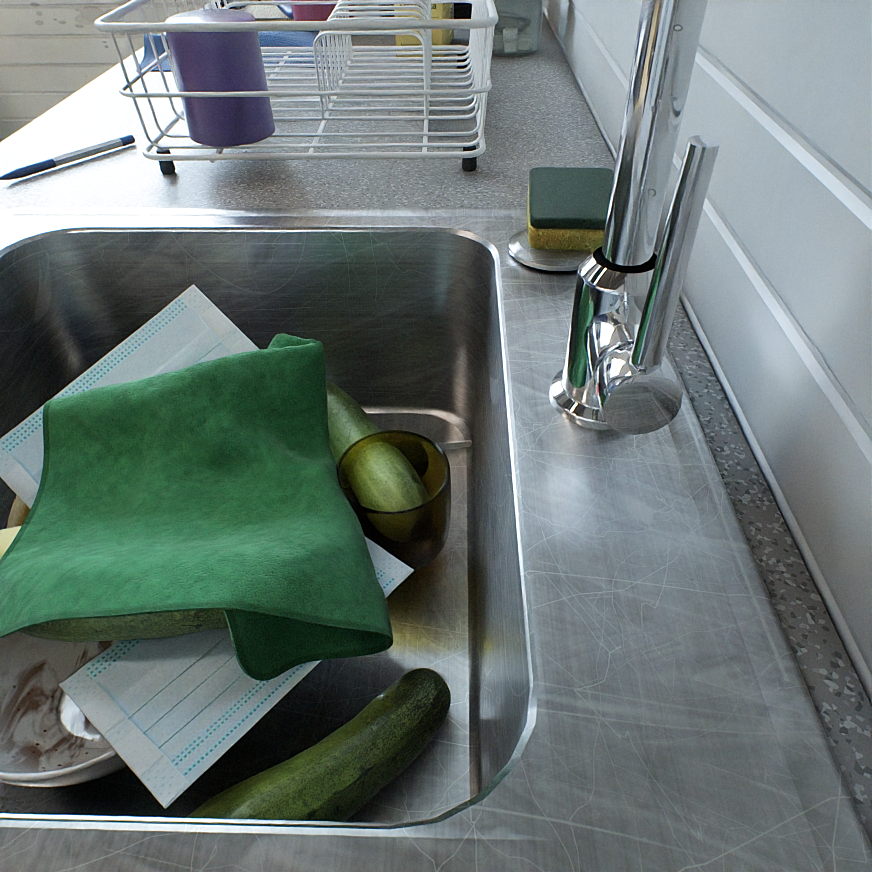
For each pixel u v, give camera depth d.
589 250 0.478
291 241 0.539
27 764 0.365
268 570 0.356
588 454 0.334
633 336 0.291
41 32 1.638
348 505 0.420
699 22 0.243
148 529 0.402
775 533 0.298
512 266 0.480
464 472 0.572
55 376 0.567
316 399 0.457
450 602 0.475
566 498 0.312
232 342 0.466
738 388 0.359
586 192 0.495
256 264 0.551
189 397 0.426
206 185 0.605
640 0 0.567
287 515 0.412
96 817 0.215
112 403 0.428
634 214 0.287
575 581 0.277
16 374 0.520
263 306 0.574
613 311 0.309
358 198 0.579
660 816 0.211
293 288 0.563
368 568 0.390
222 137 0.606
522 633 0.270
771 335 0.322
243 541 0.380
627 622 0.263
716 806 0.213
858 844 0.203
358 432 0.490
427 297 0.565
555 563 0.284
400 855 0.204
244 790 0.340
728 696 0.240
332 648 0.365
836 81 0.268
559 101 0.783
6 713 0.389
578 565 0.284
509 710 0.292
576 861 0.202
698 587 0.275
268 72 0.807
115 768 0.344
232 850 0.205
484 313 0.536
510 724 0.287
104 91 0.835
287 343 0.451
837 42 0.268
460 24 0.519
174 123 0.667
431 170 0.626
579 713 0.236
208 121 0.598
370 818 0.371
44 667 0.419
